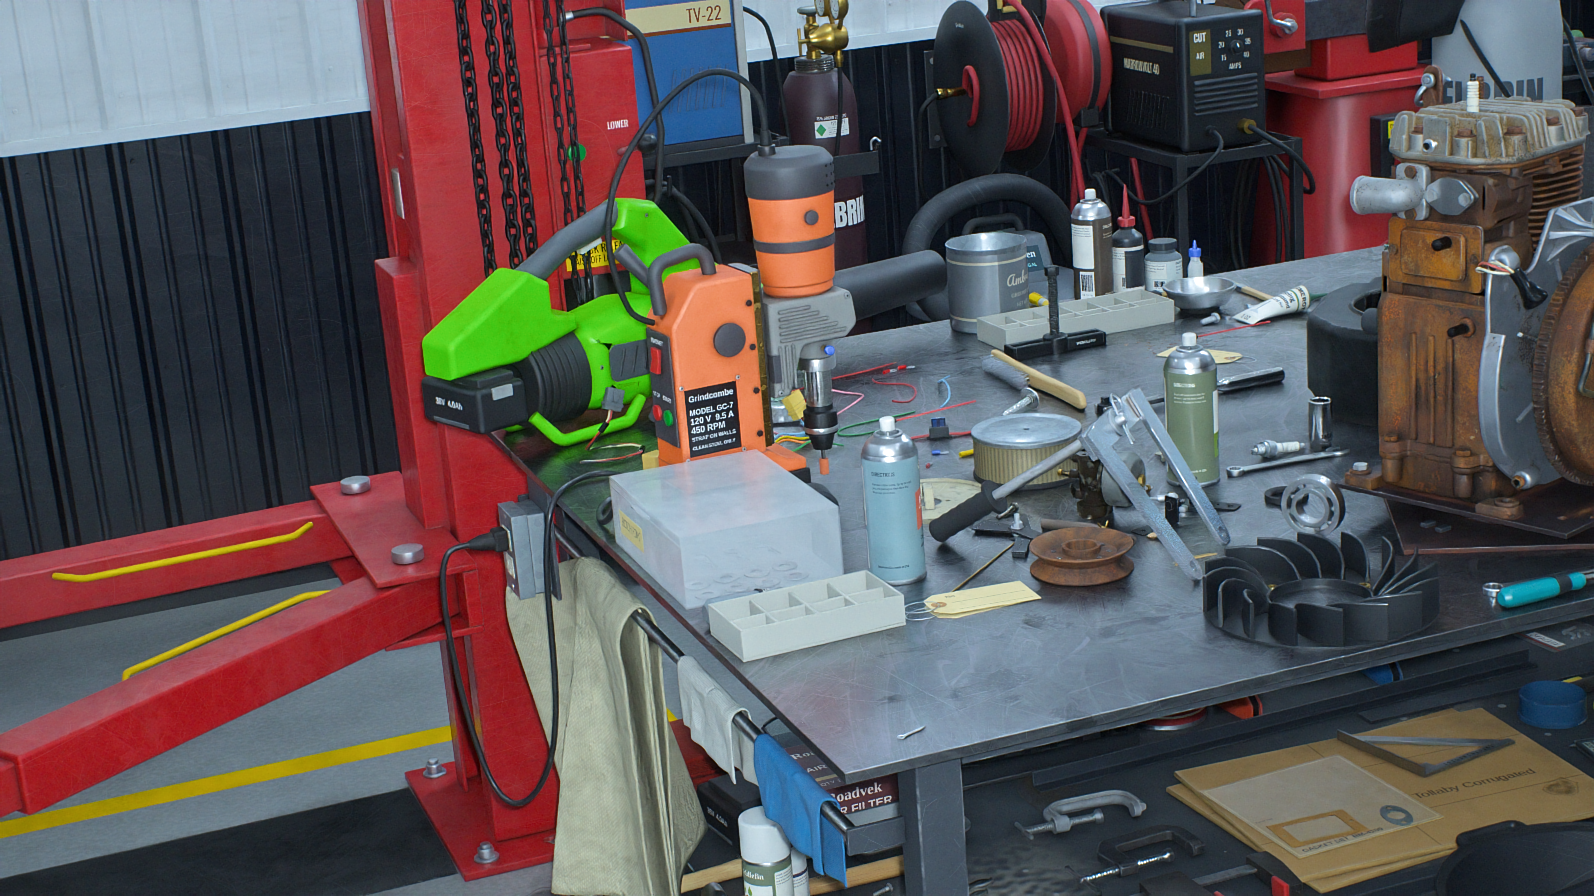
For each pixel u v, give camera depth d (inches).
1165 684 92.75
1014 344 141.49
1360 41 228.20
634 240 133.63
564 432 133.42
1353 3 226.57
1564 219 102.54
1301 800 134.56
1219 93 215.44
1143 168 243.39
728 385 114.85
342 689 195.09
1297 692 150.83
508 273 129.16
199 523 166.69
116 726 133.90
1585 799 132.16
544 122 152.80
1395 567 103.09
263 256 213.20
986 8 232.76
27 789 129.55
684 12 203.22
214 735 187.82
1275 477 116.15
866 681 95.34
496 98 146.24
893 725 90.96
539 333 129.47
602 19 160.60
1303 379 132.26
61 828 173.25
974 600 102.80
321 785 177.01
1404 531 106.67
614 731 126.49
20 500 210.71
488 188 152.52
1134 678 93.55
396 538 158.19
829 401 118.89
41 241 205.99
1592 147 168.64
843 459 124.45
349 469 220.86
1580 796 132.55
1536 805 131.91
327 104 211.15
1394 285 105.86
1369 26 170.91
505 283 128.42
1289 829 131.25
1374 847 128.60
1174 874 126.81
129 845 169.59
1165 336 143.50
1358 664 98.66
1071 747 142.38
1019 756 141.34
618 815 127.34
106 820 173.99
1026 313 146.97
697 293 113.00
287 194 212.63
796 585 102.63
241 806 174.51
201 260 211.20
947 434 126.67
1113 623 99.32
